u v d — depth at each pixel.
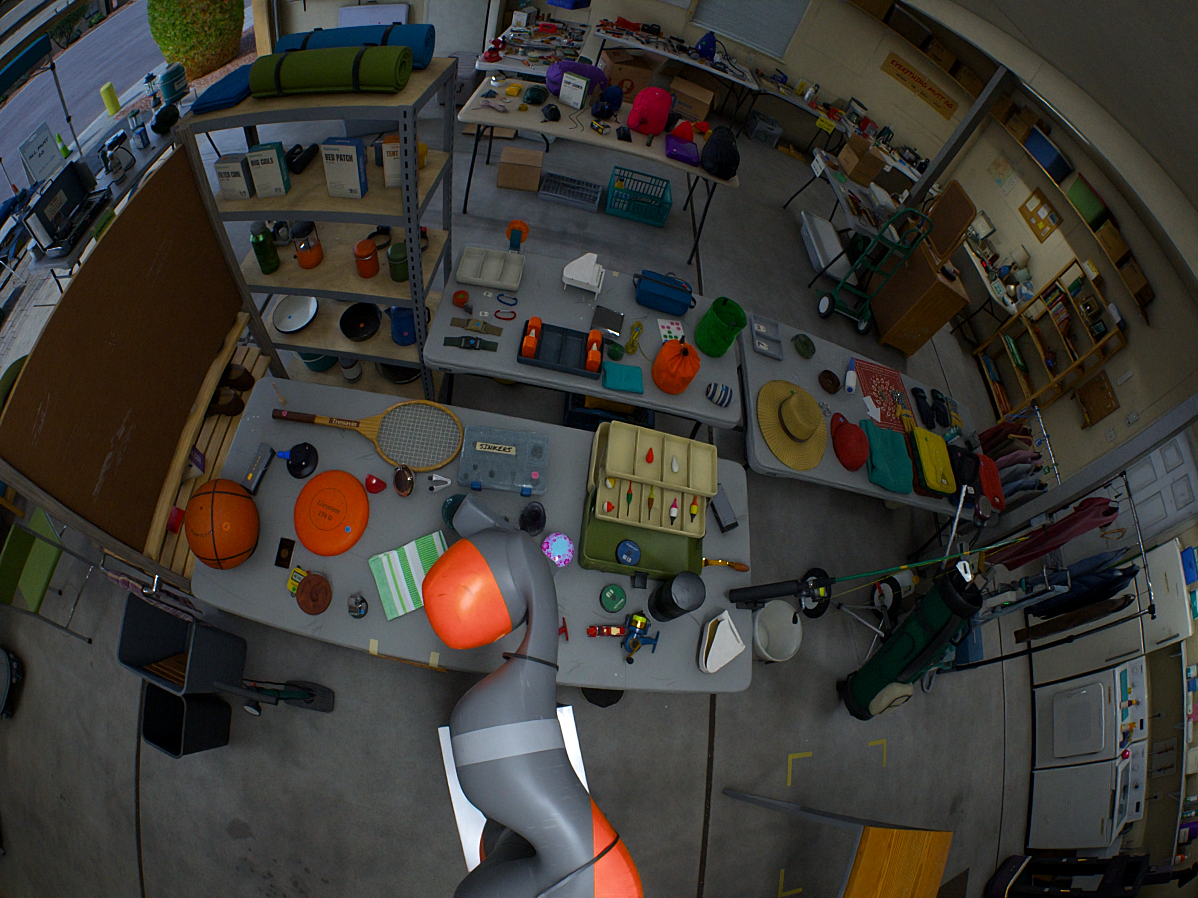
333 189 1.124
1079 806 1.630
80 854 0.701
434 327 1.543
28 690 0.894
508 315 1.639
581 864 0.387
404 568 1.212
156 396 0.817
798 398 1.694
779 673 2.147
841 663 2.250
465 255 1.693
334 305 1.802
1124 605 1.208
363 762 1.549
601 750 1.823
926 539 2.771
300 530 1.152
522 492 1.346
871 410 1.969
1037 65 1.247
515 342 1.599
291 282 1.394
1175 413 0.876
